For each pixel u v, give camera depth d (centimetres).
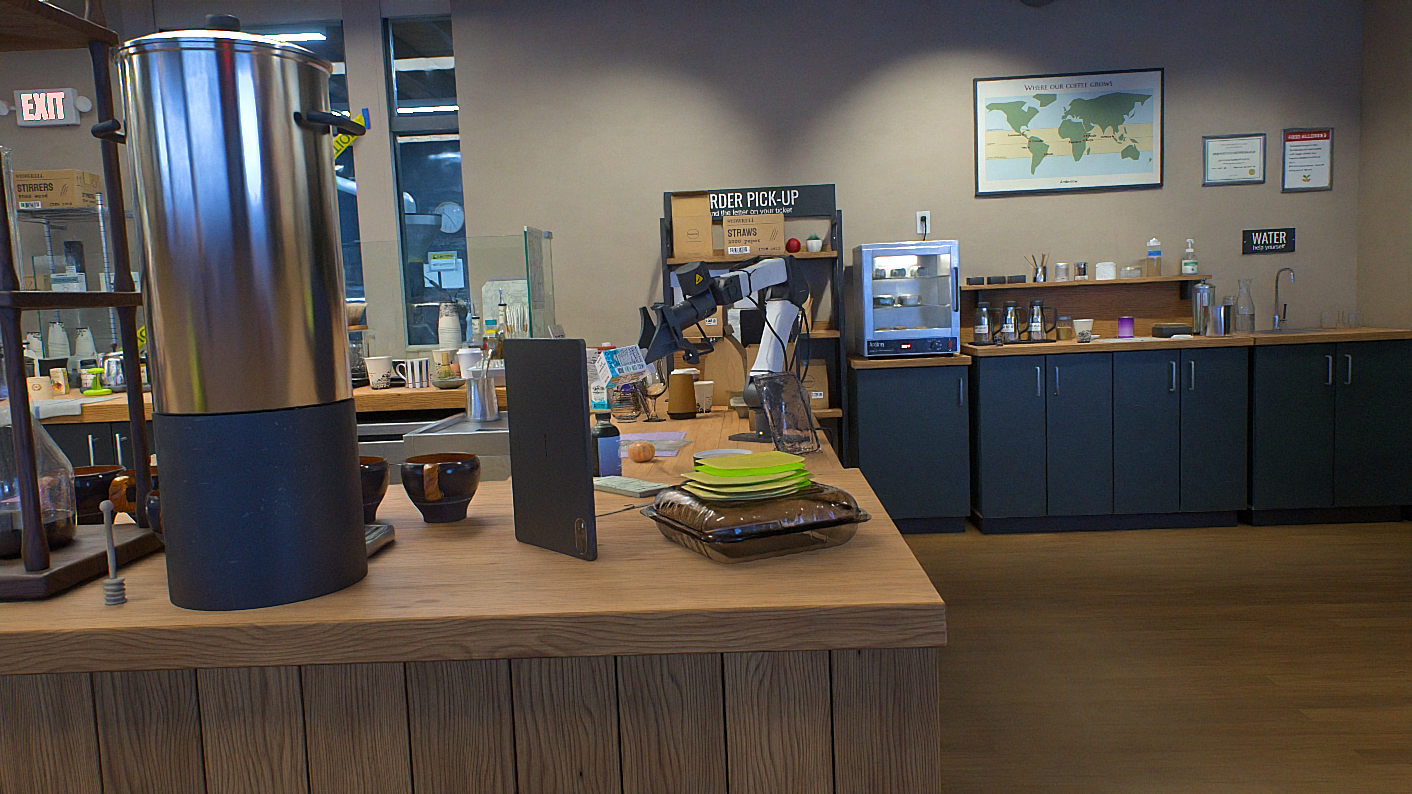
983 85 518.2
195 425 101.3
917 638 95.8
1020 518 494.1
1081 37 515.5
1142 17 513.4
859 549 116.2
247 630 98.5
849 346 536.1
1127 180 520.0
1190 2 511.7
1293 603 373.5
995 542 478.6
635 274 537.0
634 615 96.7
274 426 102.7
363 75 547.2
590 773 100.6
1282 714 280.4
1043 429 483.5
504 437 268.7
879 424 491.5
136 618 101.9
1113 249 525.4
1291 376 476.2
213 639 98.7
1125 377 479.4
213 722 101.7
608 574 110.1
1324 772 247.4
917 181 526.0
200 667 99.2
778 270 236.7
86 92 554.4
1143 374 478.9
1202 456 481.7
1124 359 478.6
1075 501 486.3
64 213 506.2
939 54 519.2
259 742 101.7
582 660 99.5
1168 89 516.3
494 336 410.8
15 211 514.6
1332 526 483.2
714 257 500.1
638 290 537.7
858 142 525.3
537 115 530.7
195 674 101.6
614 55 526.0
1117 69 516.4
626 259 536.4
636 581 106.9
